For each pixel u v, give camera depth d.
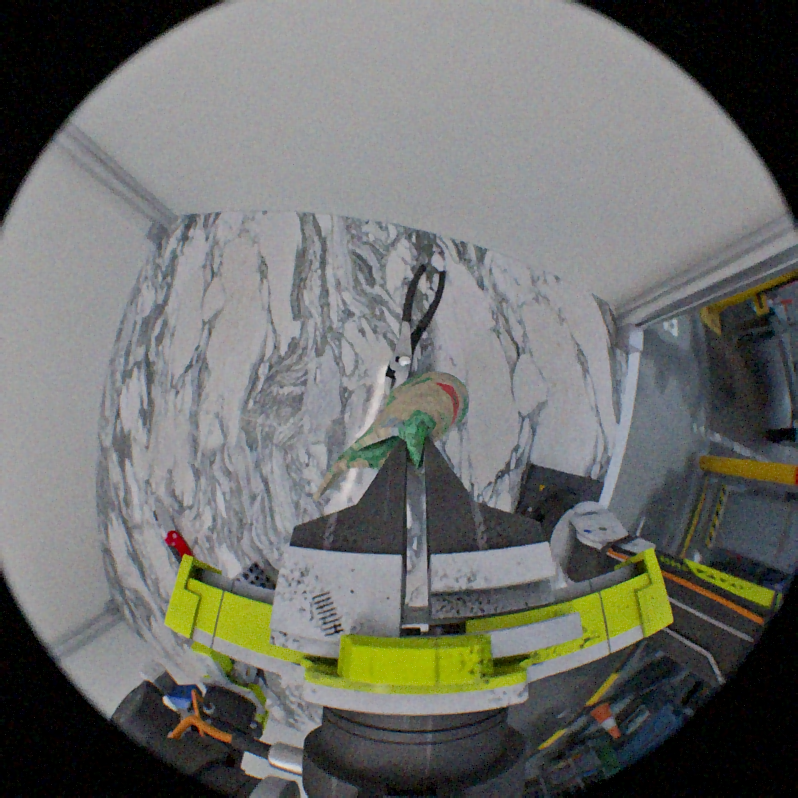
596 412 0.342
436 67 0.106
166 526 0.330
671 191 0.116
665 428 1.099
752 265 0.082
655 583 0.050
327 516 0.083
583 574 0.186
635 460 1.098
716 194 0.077
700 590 0.065
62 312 0.221
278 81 0.123
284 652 0.052
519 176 0.207
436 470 0.102
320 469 0.351
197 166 0.246
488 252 0.363
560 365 0.348
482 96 0.126
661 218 0.152
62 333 0.234
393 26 0.068
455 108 0.147
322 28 0.067
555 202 0.220
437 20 0.058
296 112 0.170
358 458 0.129
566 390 0.346
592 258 0.278
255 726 0.089
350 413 0.354
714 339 1.110
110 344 0.372
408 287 0.352
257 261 0.375
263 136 0.204
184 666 0.326
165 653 0.329
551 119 0.123
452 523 0.078
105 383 0.378
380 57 0.101
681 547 1.026
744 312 1.101
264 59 0.092
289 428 0.355
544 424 0.344
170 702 0.076
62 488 0.256
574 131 0.124
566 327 0.351
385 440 0.139
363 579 0.063
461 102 0.139
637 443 1.104
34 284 0.136
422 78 0.120
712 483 1.042
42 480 0.201
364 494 0.092
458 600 0.064
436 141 0.195
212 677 0.114
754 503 0.644
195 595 0.060
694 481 1.058
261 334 0.366
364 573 0.065
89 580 0.281
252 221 0.383
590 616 0.052
